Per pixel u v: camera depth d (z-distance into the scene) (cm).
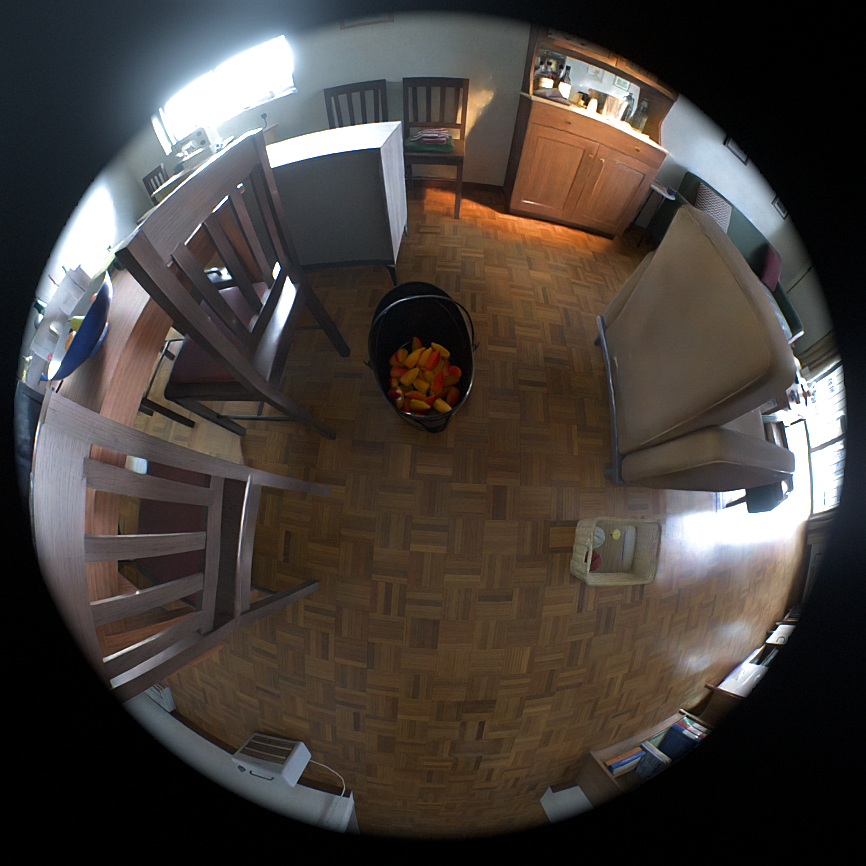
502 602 83.0
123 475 18.8
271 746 48.6
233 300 63.8
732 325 29.6
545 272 129.1
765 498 59.3
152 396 107.9
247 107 69.5
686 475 51.6
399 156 80.5
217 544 38.8
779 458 37.7
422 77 70.6
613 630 76.2
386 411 104.2
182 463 30.6
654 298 57.5
